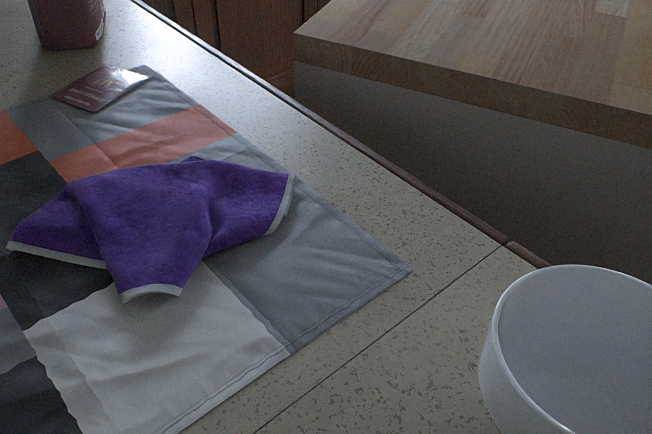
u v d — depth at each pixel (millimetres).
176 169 504
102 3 759
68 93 625
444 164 733
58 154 550
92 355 387
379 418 358
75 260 447
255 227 466
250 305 421
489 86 642
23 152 551
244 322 409
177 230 444
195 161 512
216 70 677
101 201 465
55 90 638
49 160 543
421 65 663
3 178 523
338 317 414
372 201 510
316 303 423
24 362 383
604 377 366
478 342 401
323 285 436
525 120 648
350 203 507
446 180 747
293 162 549
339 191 519
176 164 509
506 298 325
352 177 534
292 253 460
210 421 355
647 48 695
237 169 512
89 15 691
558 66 658
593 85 627
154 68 678
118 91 629
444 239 476
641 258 692
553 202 698
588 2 795
